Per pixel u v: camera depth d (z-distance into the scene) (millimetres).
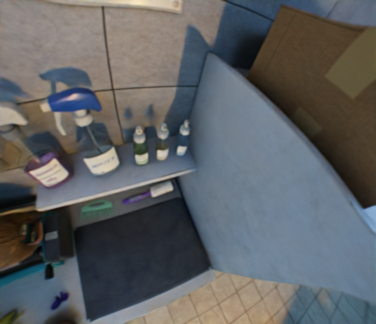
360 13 341
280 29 185
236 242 360
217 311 1002
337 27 126
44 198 295
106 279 435
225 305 1040
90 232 513
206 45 294
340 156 164
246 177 284
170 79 333
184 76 341
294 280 206
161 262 511
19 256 283
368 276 117
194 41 278
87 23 181
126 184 369
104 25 195
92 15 175
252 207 284
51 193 307
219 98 308
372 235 111
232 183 330
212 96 329
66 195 315
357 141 141
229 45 312
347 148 154
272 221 241
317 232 167
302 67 179
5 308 330
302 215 187
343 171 163
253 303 1073
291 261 211
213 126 352
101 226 536
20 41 159
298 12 154
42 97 235
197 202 554
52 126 294
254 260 303
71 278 406
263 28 297
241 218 323
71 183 335
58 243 377
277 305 1078
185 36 263
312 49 158
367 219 117
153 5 194
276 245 239
